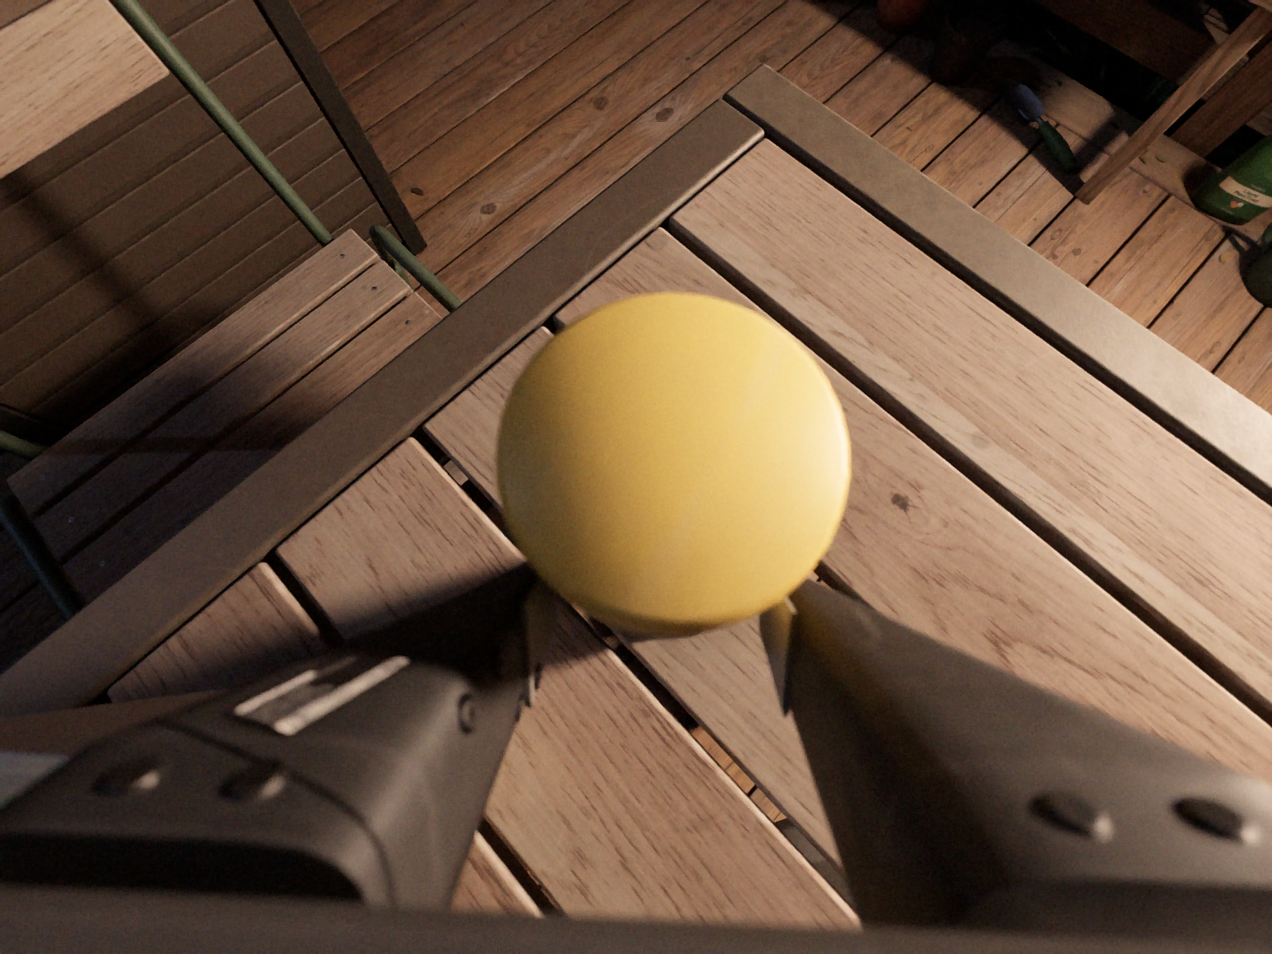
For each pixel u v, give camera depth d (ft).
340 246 2.160
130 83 1.594
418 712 0.211
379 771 0.181
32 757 0.376
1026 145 4.083
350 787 0.172
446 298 2.108
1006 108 4.186
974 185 3.987
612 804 0.742
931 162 4.134
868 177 1.026
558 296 0.964
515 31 4.486
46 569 1.838
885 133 4.134
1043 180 3.992
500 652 0.277
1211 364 3.560
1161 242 3.828
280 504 0.864
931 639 0.271
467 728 0.230
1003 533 0.838
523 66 4.377
